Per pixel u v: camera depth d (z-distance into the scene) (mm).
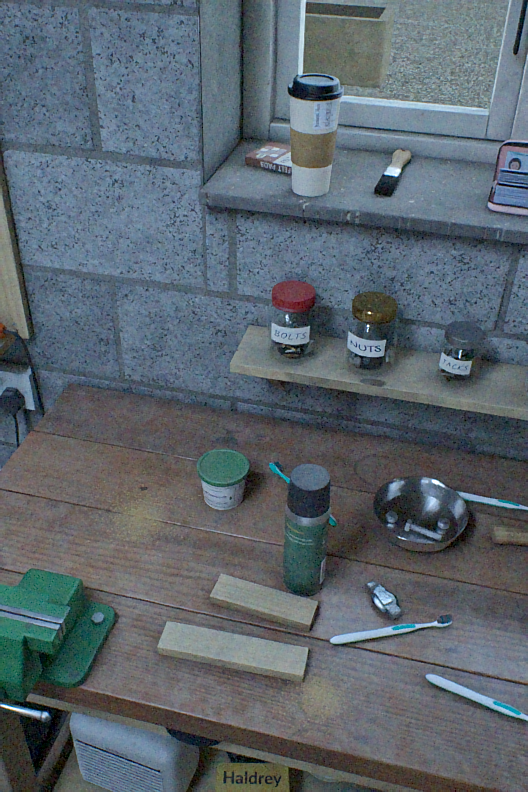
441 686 1041
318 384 1282
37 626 961
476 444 1432
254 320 1394
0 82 1253
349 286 1309
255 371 1298
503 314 1273
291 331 1258
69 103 1245
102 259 1397
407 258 1255
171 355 1482
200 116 1207
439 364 1254
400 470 1388
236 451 1312
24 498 1312
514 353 1307
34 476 1356
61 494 1322
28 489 1330
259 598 1138
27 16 1182
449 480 1370
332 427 1488
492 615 1142
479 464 1406
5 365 1581
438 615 1140
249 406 1507
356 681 1051
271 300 1363
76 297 1459
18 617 970
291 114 1180
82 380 1573
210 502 1297
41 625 962
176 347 1469
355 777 1101
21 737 1377
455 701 1030
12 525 1263
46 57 1211
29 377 1558
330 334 1373
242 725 997
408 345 1347
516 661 1081
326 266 1298
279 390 1468
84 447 1419
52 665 1044
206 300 1394
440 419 1419
